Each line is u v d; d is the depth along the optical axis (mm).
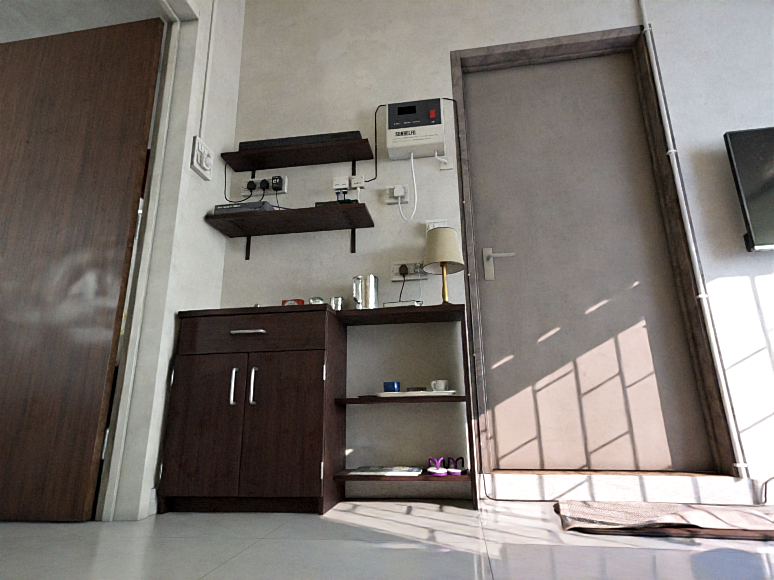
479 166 2210
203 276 1979
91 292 1697
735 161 1828
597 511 1422
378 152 2201
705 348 1753
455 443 1790
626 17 2196
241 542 1197
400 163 2167
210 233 2058
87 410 1569
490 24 2304
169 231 1761
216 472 1564
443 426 1814
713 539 1175
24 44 2132
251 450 1566
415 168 2147
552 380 1894
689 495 1626
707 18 2129
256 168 2260
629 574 927
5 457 1577
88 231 1776
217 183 2148
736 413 1677
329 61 2394
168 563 1044
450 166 2108
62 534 1341
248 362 1654
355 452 1837
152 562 1055
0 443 1596
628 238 2007
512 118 2254
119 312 1668
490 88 2319
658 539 1174
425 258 1867
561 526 1307
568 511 1420
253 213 1958
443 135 2038
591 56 2273
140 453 1538
